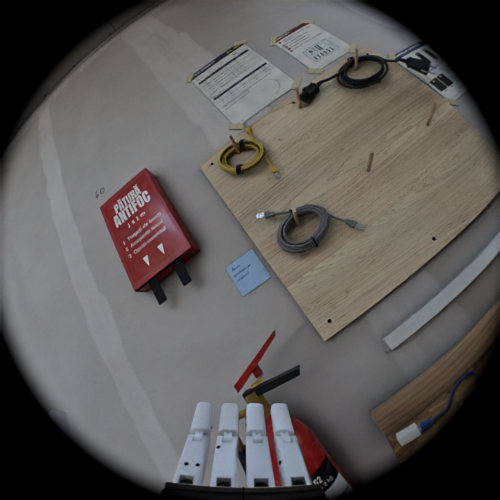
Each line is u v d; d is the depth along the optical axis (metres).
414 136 0.471
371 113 0.507
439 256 0.421
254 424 0.154
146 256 0.524
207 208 0.567
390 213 0.448
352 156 0.494
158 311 0.535
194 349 0.494
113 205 0.585
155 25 0.853
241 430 0.433
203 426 0.150
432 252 0.413
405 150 0.469
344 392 0.408
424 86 0.491
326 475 0.299
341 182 0.487
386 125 0.492
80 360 0.557
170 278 0.547
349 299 0.431
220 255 0.530
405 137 0.475
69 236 0.665
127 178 0.656
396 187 0.457
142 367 0.512
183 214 0.580
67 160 0.758
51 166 0.779
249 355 0.465
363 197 0.469
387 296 0.429
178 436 0.457
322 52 0.600
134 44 0.848
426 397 0.348
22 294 0.671
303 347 0.445
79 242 0.648
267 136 0.557
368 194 0.467
